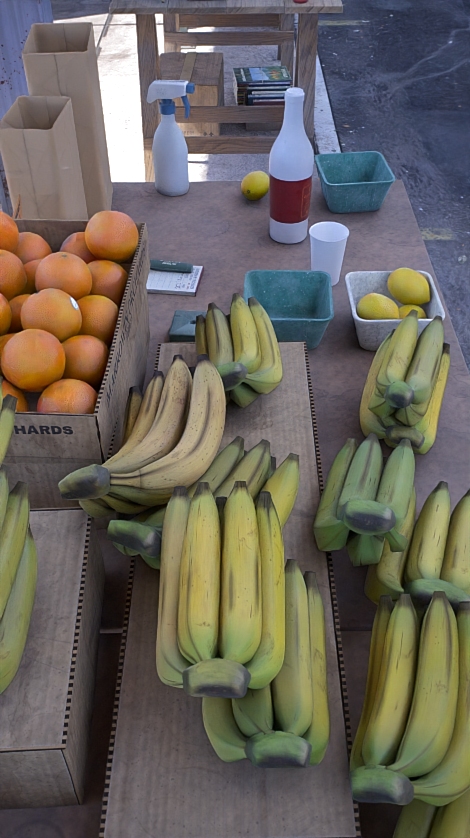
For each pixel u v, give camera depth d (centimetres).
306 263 150.3
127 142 366.6
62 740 69.7
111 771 73.4
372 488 91.5
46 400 90.8
